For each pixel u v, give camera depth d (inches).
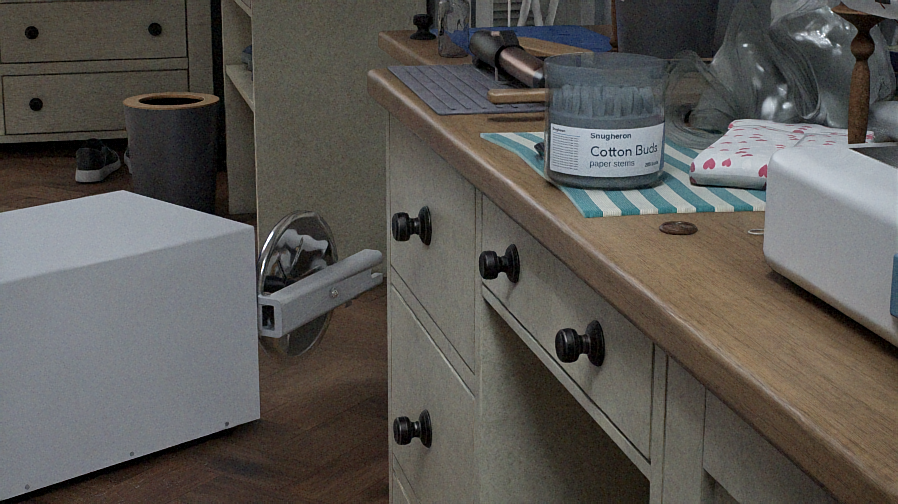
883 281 29.83
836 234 31.59
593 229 39.51
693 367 31.96
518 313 47.33
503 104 56.44
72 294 95.85
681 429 34.79
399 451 66.91
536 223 42.36
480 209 51.09
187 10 195.26
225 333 104.80
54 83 193.64
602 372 39.92
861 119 39.47
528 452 53.48
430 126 54.33
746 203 41.70
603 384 39.90
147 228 104.31
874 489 24.80
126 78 195.47
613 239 38.57
